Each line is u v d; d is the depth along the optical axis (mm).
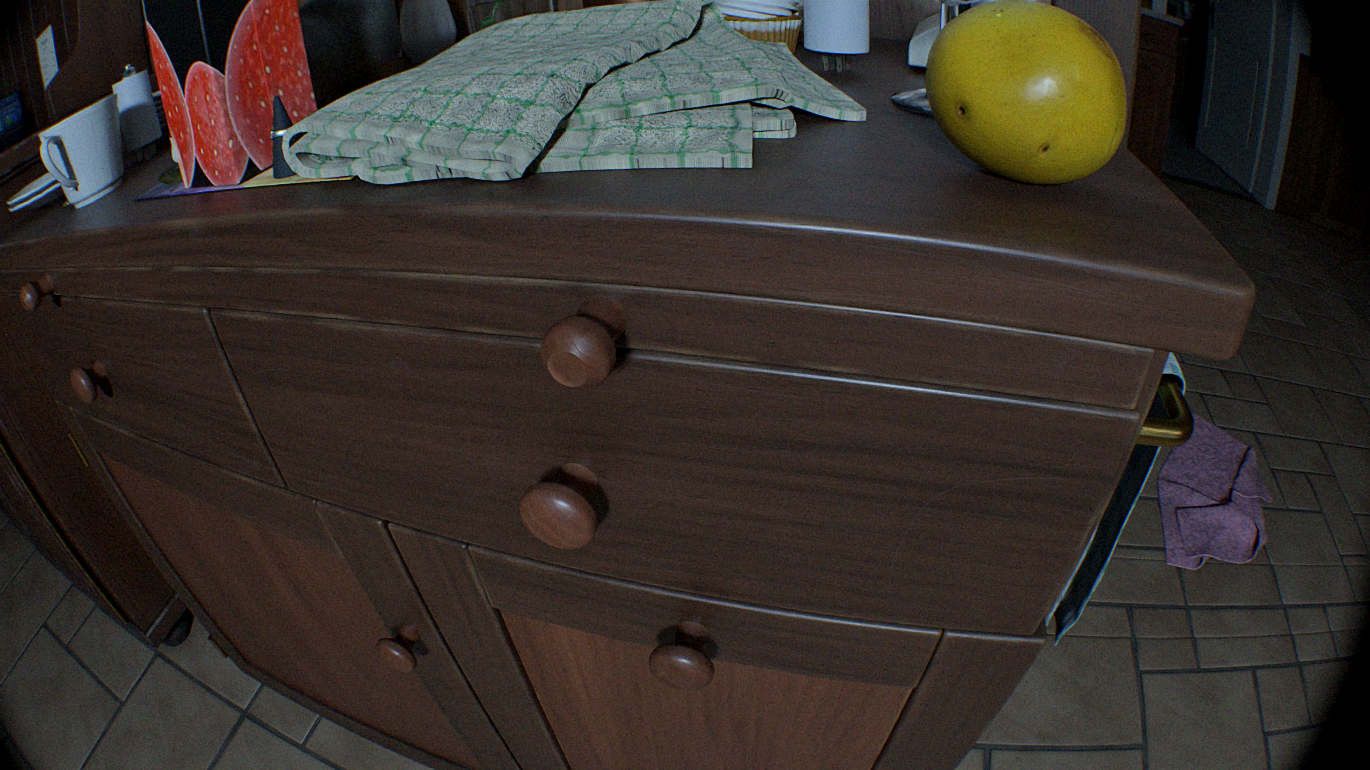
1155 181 219
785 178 211
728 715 406
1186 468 1131
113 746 748
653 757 487
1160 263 157
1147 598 908
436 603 415
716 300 217
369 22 373
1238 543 939
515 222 211
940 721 339
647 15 333
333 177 261
